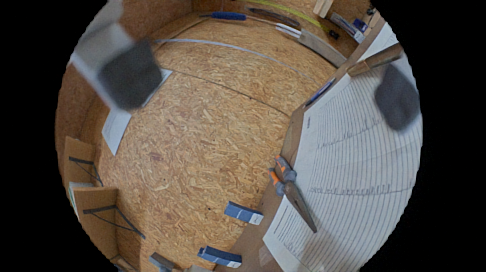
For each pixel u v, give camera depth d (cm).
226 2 64.4
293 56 51.0
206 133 33.1
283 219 13.9
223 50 46.6
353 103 9.5
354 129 8.7
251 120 35.5
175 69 40.8
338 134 11.7
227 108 36.2
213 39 50.5
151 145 30.1
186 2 59.1
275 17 64.4
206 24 60.4
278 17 66.1
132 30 35.7
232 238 23.3
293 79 43.8
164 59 43.4
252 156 32.0
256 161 31.7
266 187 29.1
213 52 45.6
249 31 57.5
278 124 35.9
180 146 31.1
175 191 26.7
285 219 13.5
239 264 11.8
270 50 50.1
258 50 48.8
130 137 29.7
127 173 25.4
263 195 27.9
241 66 43.1
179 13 67.3
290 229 10.8
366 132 6.5
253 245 15.0
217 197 27.6
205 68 41.5
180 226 22.8
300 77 45.0
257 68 43.6
